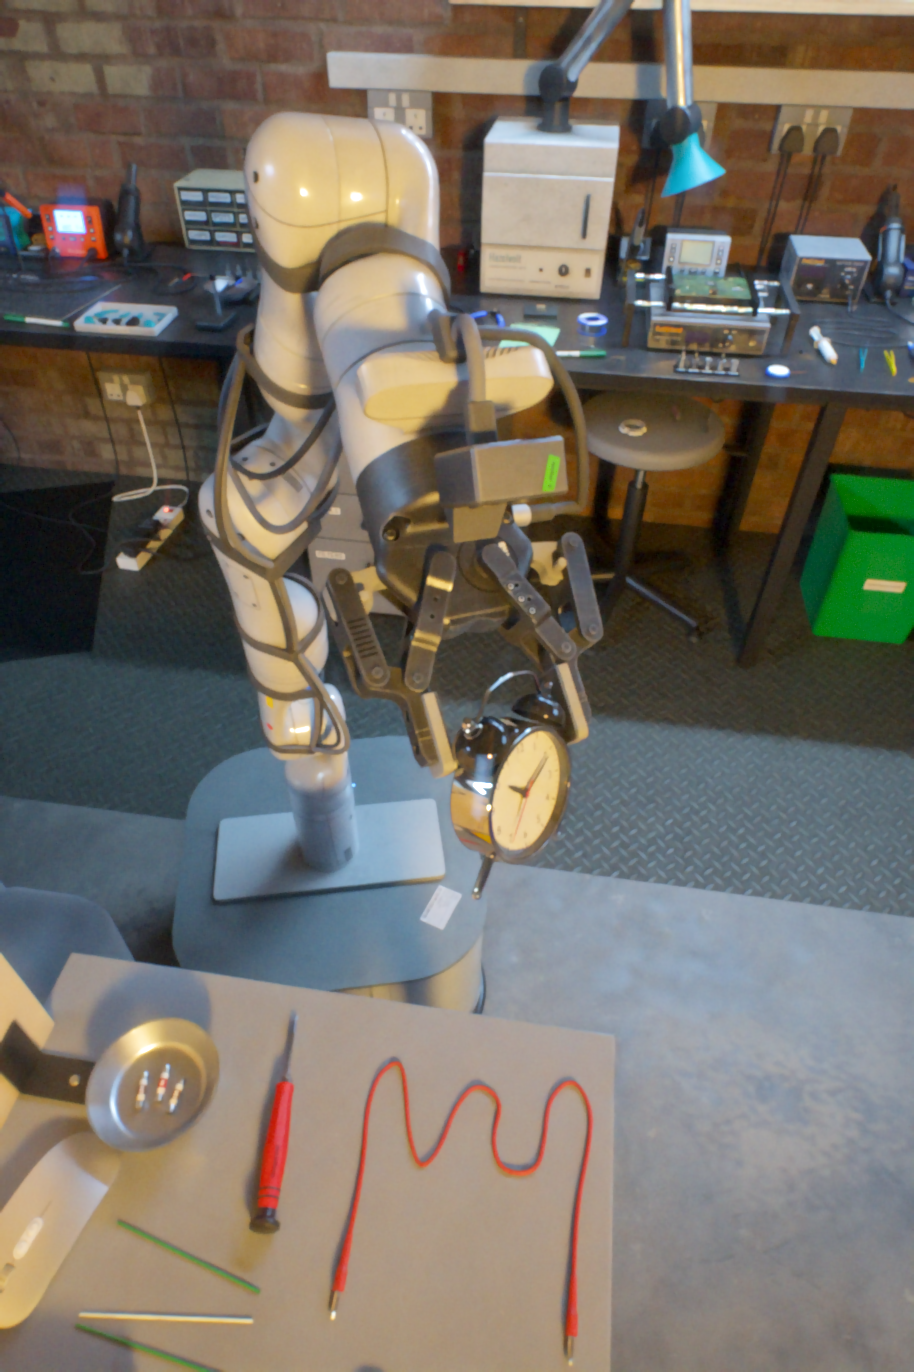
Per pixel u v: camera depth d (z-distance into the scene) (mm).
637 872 1626
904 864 1645
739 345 1576
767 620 1937
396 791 1386
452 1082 626
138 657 2064
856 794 1771
